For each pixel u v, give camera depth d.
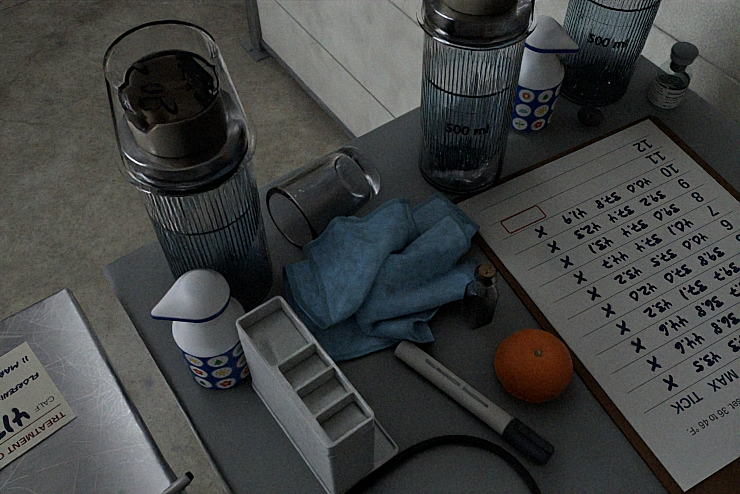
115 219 1.725
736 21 0.790
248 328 0.459
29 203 1.754
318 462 0.451
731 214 0.604
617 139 0.655
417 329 0.530
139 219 1.725
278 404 0.467
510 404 0.511
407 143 0.658
